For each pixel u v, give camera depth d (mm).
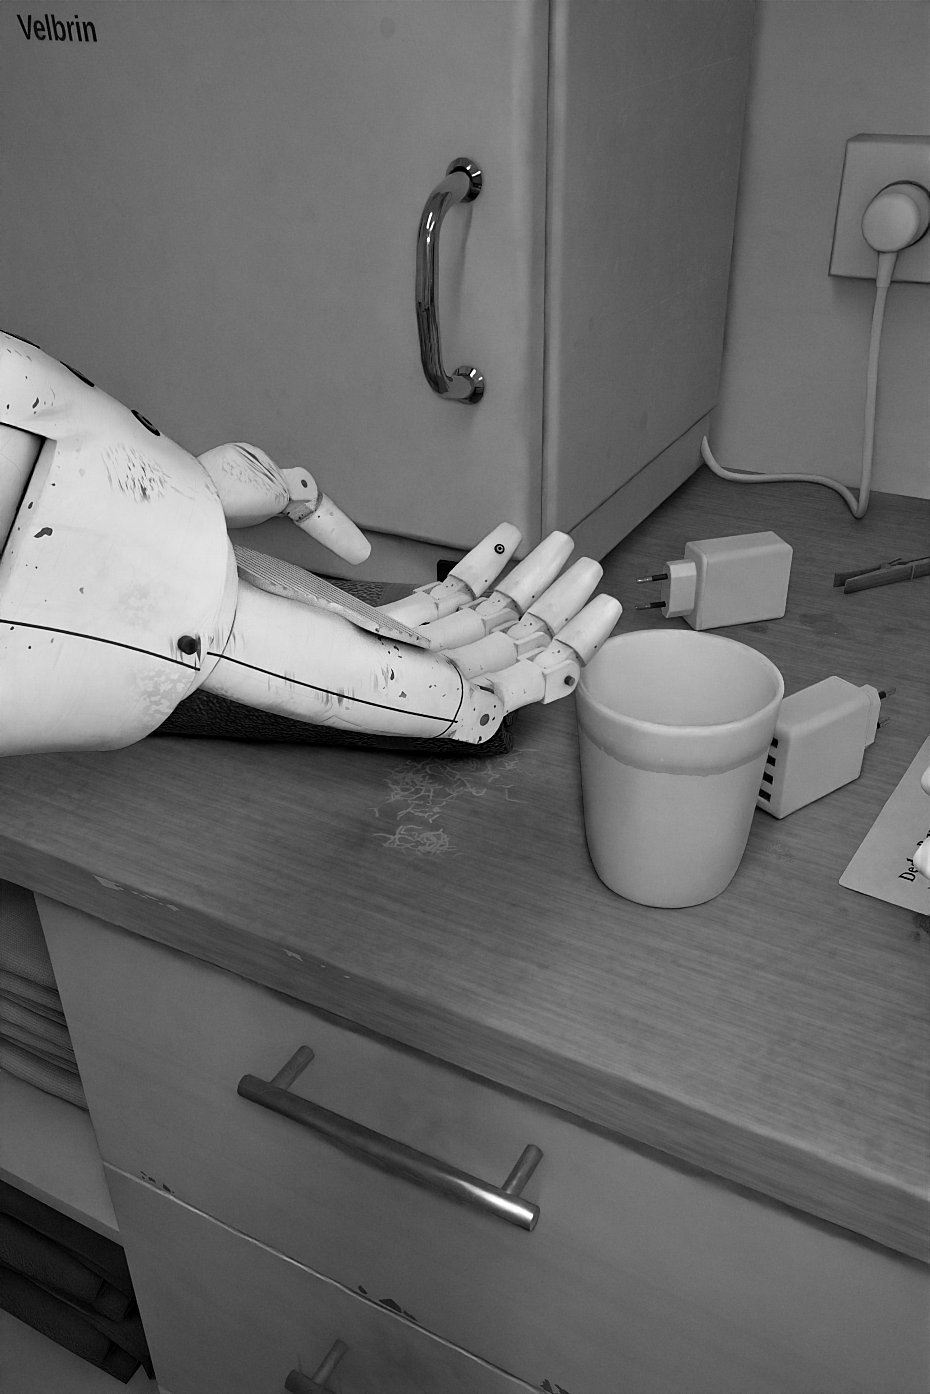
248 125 651
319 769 637
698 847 514
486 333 640
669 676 555
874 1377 532
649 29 667
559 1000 495
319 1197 692
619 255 705
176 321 737
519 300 624
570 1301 619
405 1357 729
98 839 591
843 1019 484
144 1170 782
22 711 274
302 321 693
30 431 247
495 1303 654
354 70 609
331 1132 584
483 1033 491
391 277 652
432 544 747
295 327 697
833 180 857
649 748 487
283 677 320
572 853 574
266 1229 740
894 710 675
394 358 674
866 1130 439
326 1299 744
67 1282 1159
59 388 256
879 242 796
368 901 548
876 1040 474
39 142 724
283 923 537
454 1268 657
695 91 745
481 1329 673
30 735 282
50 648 271
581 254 661
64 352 794
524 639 408
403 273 647
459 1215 631
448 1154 611
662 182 734
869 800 605
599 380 723
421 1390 738
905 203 779
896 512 904
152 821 602
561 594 417
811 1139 436
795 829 587
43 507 256
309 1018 615
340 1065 621
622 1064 466
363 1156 650
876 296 822
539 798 612
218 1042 667
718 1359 581
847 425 930
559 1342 641
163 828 597
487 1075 502
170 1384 924
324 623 327
